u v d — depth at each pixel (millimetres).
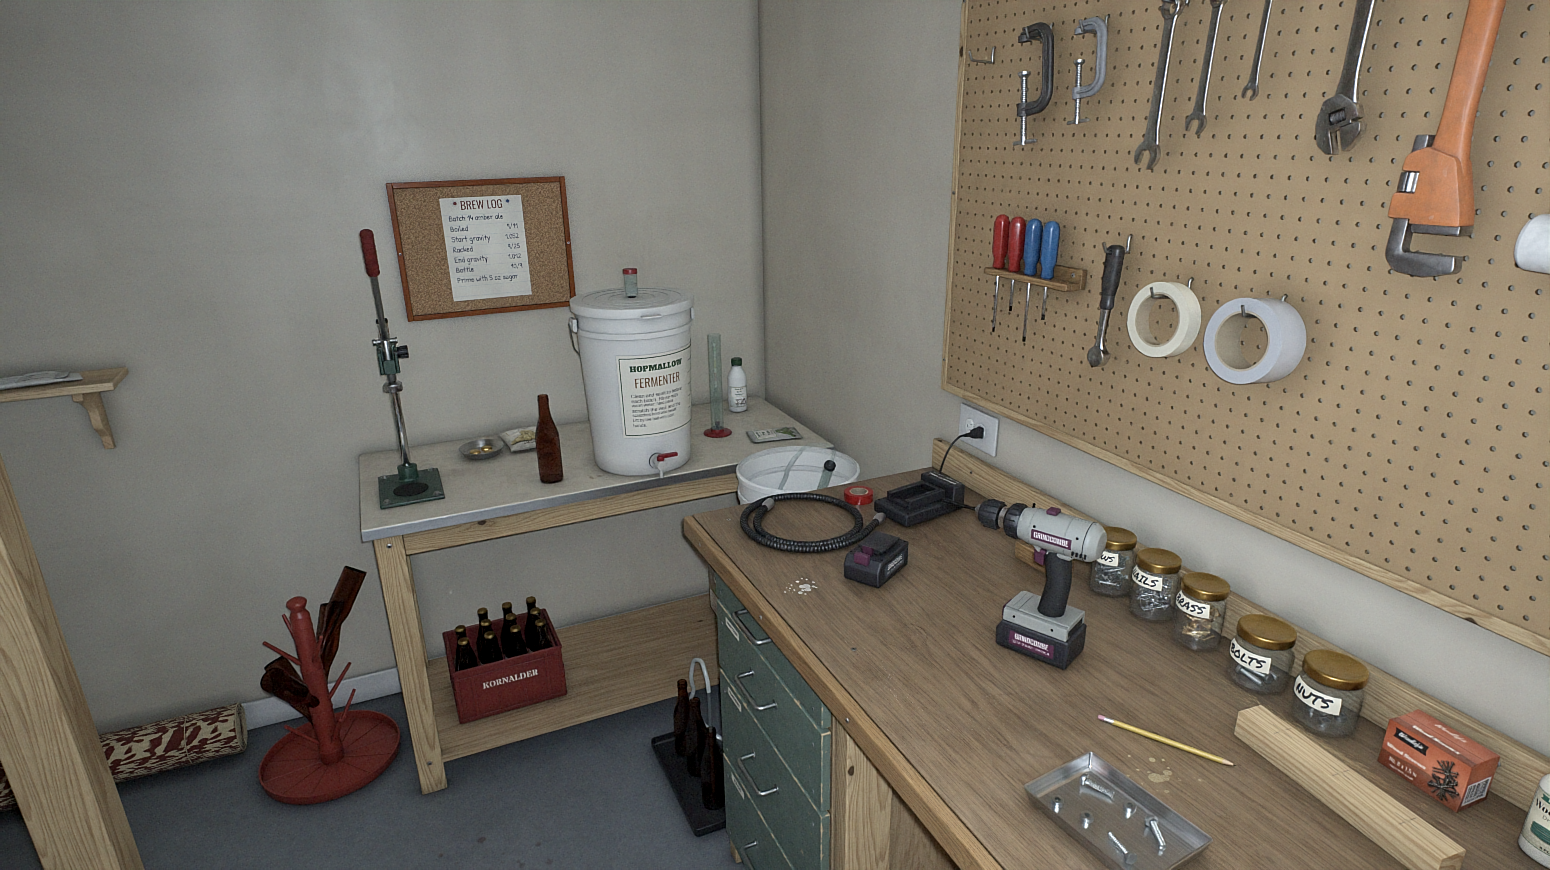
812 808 1492
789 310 2672
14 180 1972
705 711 2616
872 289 2203
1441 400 1017
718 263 2737
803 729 1472
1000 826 1002
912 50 1892
